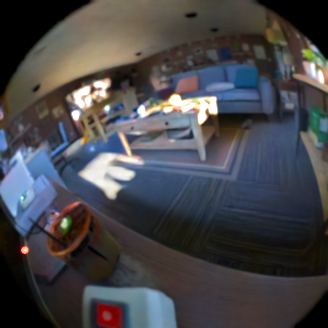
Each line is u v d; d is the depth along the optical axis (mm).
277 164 1056
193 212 959
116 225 265
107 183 1557
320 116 542
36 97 2793
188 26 2776
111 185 1500
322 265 336
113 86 5608
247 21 1978
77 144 4228
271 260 547
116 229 257
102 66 4576
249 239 690
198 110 1112
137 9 1241
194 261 177
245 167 1152
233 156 1313
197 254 722
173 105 1521
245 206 867
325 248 396
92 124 2826
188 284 153
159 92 2365
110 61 4396
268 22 1286
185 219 932
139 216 1055
